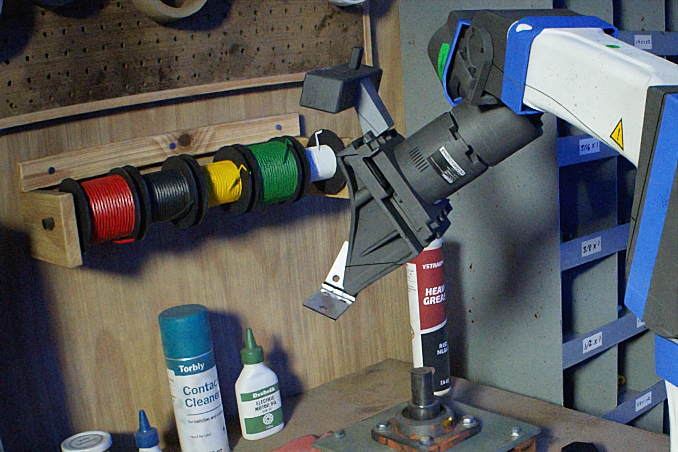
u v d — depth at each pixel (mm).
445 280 1433
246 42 1108
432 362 1273
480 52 594
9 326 972
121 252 1070
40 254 940
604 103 497
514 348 1377
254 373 1162
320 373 1369
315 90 623
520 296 1336
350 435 1046
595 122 510
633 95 465
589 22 567
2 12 848
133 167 934
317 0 1176
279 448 1101
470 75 604
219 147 1123
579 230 1416
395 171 666
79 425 1072
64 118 967
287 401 1313
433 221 685
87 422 1080
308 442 1126
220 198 1025
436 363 1275
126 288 1087
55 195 869
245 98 1158
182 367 1066
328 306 714
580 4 1278
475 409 1102
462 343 1450
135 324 1108
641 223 451
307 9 1167
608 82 489
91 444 999
